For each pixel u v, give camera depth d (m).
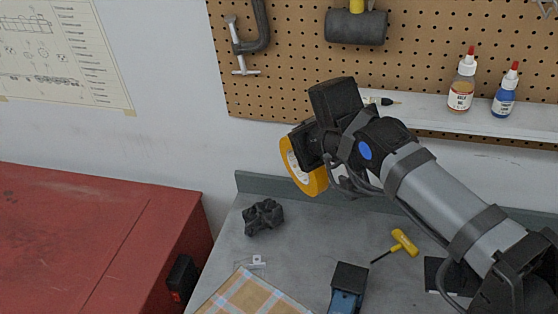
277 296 0.954
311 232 1.073
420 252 1.012
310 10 0.782
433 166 0.540
